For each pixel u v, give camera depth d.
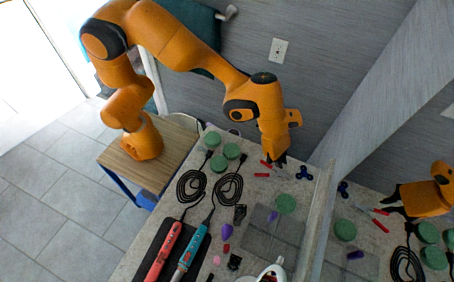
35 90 1.845
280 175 0.929
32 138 2.003
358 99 0.904
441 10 0.515
